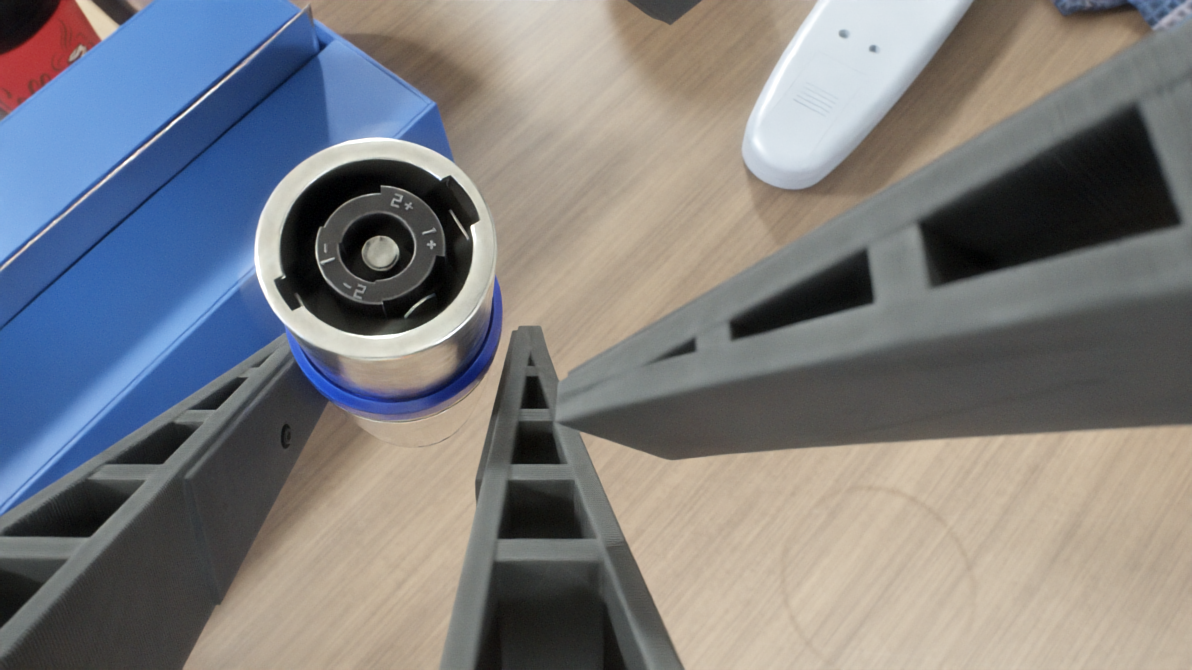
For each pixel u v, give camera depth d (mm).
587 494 83
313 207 94
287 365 119
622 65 356
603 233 324
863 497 281
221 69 298
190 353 262
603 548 74
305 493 286
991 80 348
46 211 276
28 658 63
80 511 86
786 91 321
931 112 342
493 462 89
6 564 73
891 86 321
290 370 119
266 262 84
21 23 421
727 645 263
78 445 245
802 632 264
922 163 333
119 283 264
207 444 95
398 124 286
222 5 310
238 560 100
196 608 91
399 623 268
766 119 317
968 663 259
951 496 280
